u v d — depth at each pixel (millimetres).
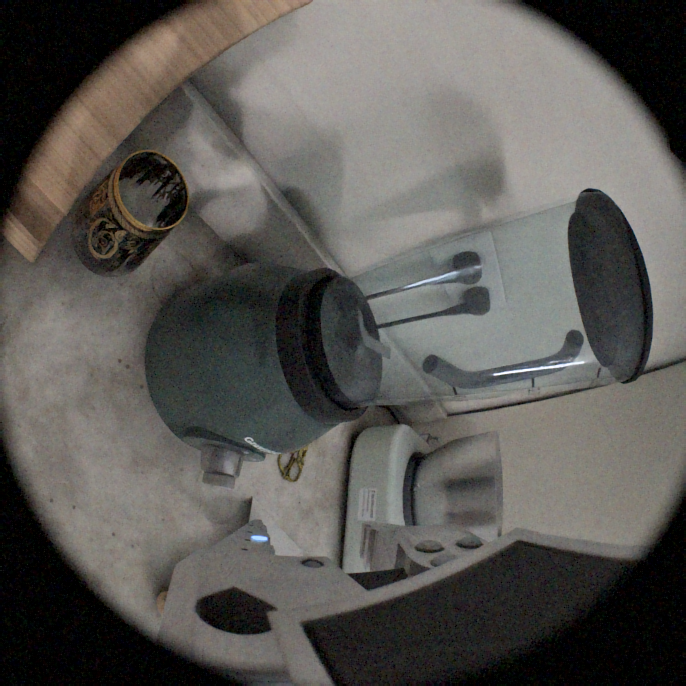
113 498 194
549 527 589
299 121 275
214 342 215
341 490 517
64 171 154
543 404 766
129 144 256
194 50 127
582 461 632
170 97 219
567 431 694
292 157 311
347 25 186
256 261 417
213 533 277
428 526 77
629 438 585
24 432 136
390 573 59
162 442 260
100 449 199
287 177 333
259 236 380
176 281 314
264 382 214
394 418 781
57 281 186
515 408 801
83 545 148
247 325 218
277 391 216
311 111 265
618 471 562
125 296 253
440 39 190
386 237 399
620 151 232
